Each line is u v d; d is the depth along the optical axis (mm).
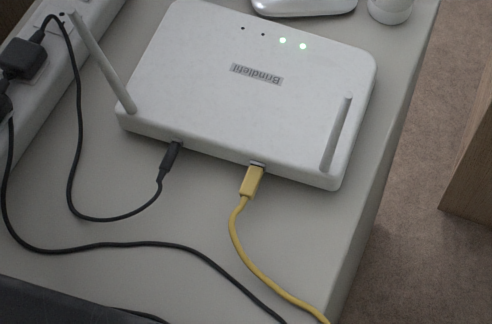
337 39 693
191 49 619
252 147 585
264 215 597
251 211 597
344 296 1058
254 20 644
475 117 1452
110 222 574
